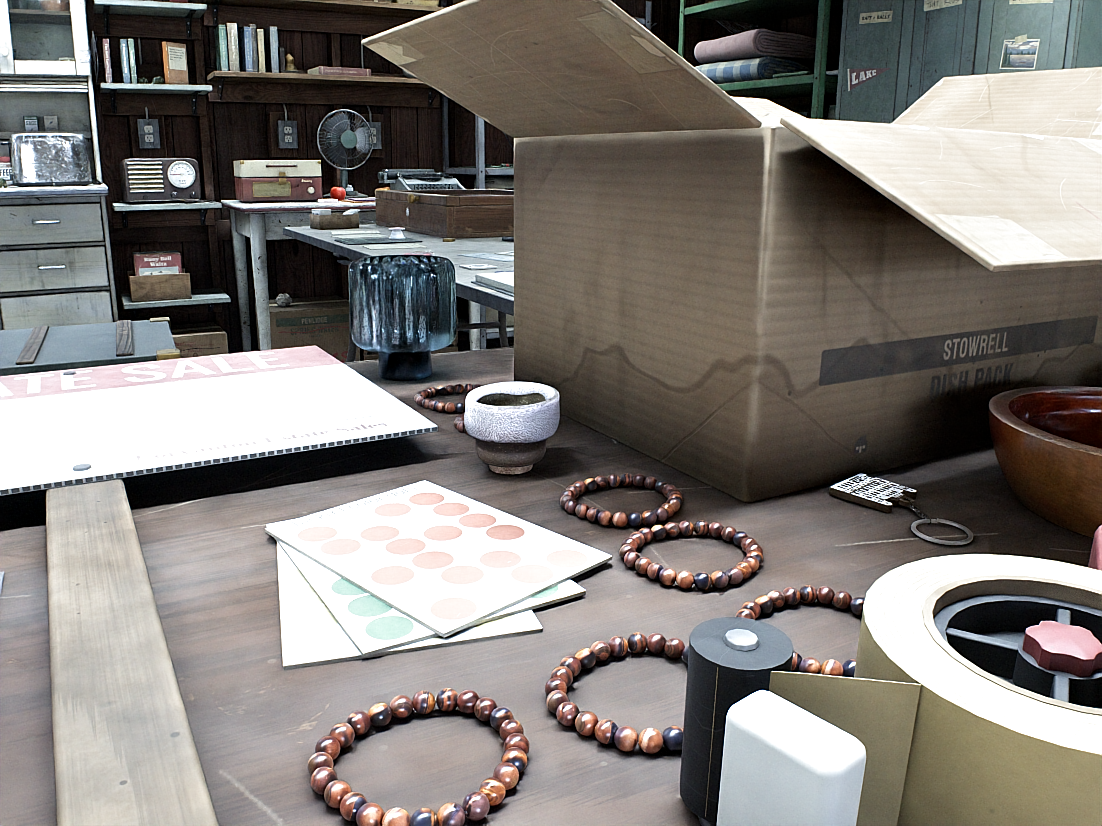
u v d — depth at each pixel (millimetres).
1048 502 446
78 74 3293
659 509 454
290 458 550
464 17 458
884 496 480
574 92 499
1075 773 194
